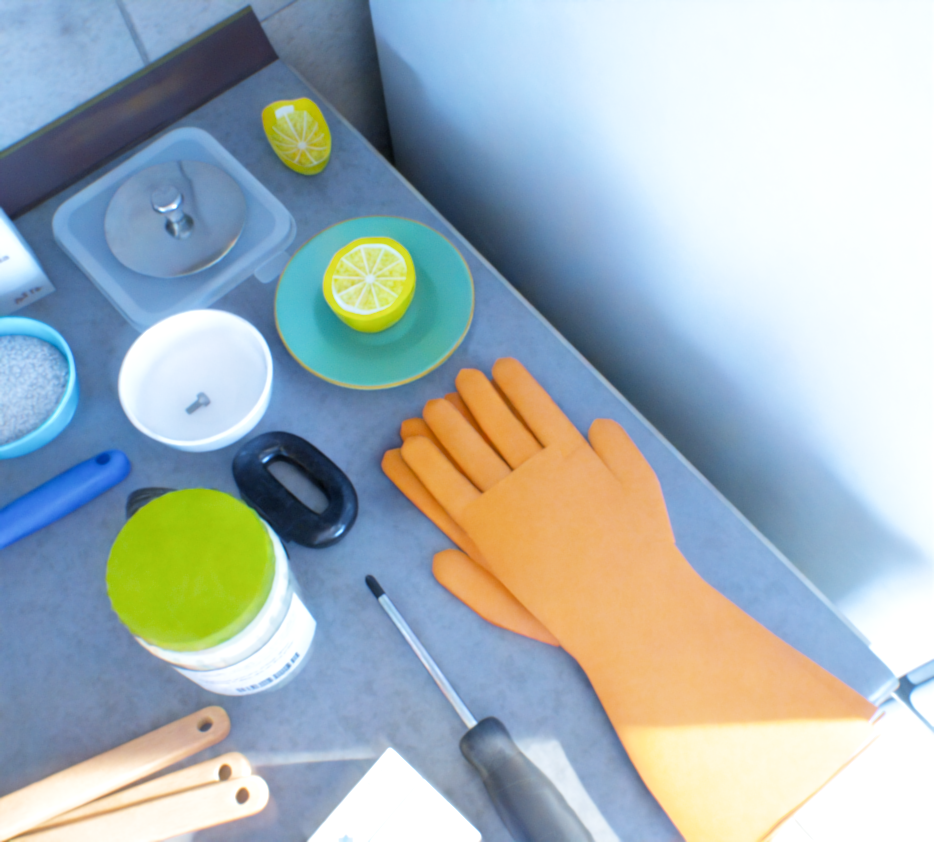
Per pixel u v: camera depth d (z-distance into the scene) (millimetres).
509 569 555
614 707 523
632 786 522
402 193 682
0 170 670
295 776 529
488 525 565
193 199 663
